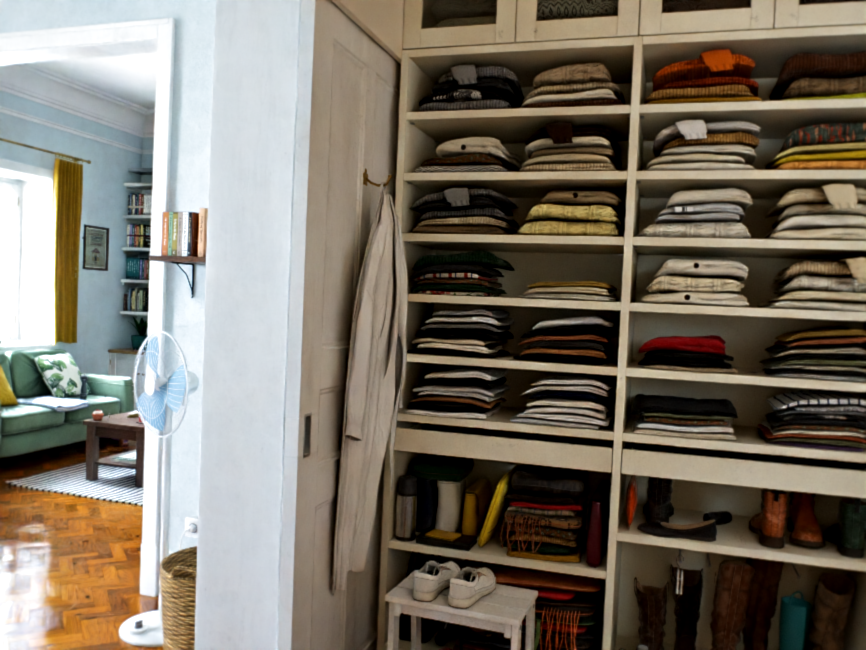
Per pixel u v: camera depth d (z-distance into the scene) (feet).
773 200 8.336
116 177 24.388
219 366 6.957
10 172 20.647
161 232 10.760
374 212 8.043
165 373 9.900
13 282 22.055
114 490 16.580
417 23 8.144
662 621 7.781
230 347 6.918
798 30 7.043
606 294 7.672
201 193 10.643
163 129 10.746
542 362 7.868
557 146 7.901
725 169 7.326
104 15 11.072
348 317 7.537
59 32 11.230
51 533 13.536
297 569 6.681
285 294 6.741
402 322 8.040
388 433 7.810
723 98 7.288
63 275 21.945
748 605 7.980
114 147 24.223
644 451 7.548
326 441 7.194
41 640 9.400
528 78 8.755
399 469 8.606
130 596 10.914
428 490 8.752
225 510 6.971
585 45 7.626
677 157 7.484
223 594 6.998
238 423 6.911
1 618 9.962
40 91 21.081
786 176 7.112
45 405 18.616
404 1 8.204
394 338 7.719
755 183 7.446
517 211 9.182
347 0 6.820
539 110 7.787
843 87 7.008
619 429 7.609
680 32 7.355
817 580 8.282
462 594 6.925
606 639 7.689
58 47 11.330
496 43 7.904
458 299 8.085
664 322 8.706
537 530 7.962
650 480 7.952
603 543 7.963
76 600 10.674
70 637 9.525
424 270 8.226
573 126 8.183
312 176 6.567
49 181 21.867
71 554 12.517
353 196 7.498
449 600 6.973
